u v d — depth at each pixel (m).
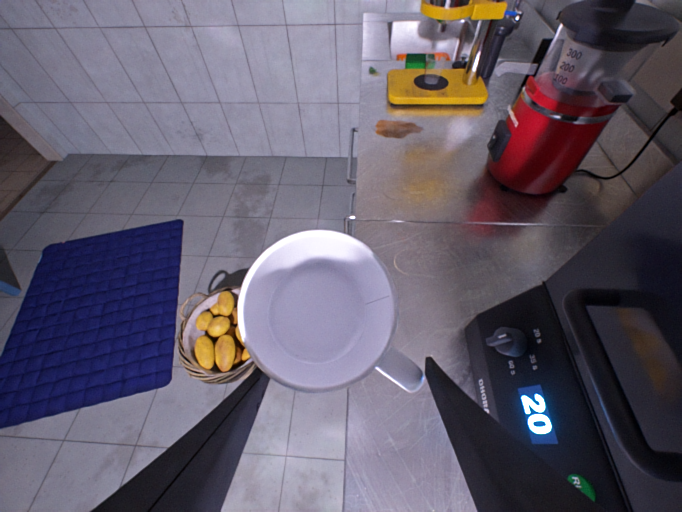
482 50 0.822
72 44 1.606
